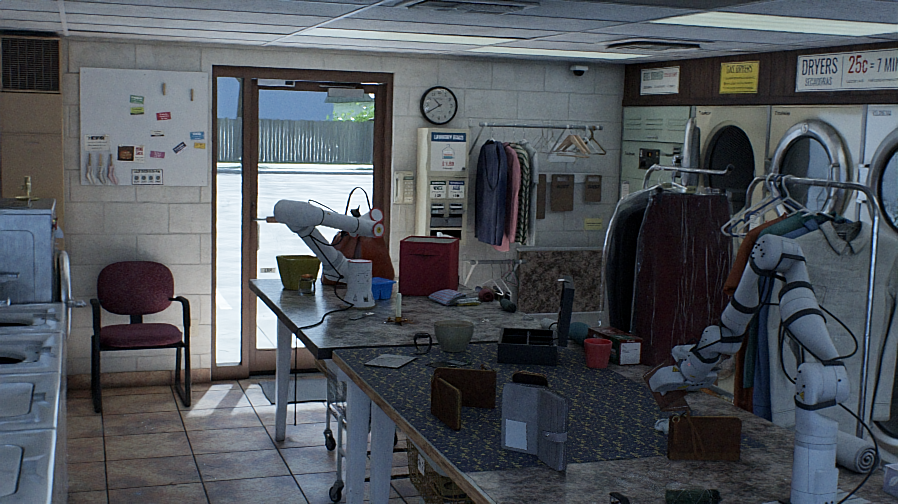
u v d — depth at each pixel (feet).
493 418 10.701
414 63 24.317
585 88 25.765
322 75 23.822
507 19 15.843
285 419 19.538
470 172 25.076
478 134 24.343
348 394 14.215
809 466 7.911
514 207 23.616
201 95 22.841
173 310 23.240
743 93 21.381
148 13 16.592
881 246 11.547
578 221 26.134
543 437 9.110
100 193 22.460
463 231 24.315
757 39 18.081
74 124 22.131
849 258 11.415
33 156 21.181
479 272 25.456
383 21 16.794
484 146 24.285
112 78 22.219
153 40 22.432
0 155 21.745
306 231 16.303
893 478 8.760
